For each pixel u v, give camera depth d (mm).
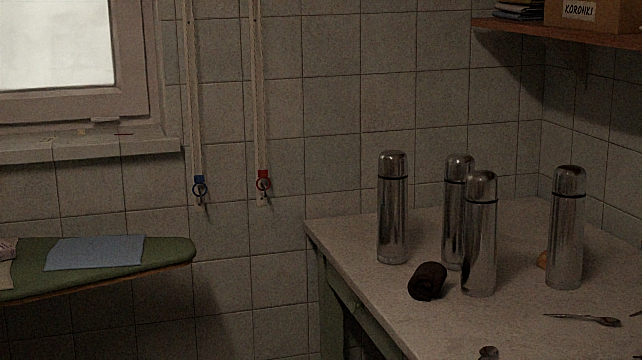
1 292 1529
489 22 1923
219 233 2035
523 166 2227
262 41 1941
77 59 2001
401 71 2058
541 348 1351
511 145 2200
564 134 2101
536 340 1379
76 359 2016
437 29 2056
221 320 2097
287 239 2090
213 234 2031
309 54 1981
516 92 2163
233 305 2095
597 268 1696
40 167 1874
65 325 1986
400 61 2050
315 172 2064
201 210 2002
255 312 2117
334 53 1997
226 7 1897
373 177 2112
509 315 1479
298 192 2065
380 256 1744
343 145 2066
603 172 1949
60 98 1991
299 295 2140
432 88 2093
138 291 2015
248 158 2005
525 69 2153
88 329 2005
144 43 2031
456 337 1396
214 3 1887
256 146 1999
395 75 2056
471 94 2128
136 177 1941
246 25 1921
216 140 1972
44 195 1892
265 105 1983
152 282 2019
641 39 1407
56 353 1998
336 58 2002
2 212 1876
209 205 2009
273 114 1994
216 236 2034
